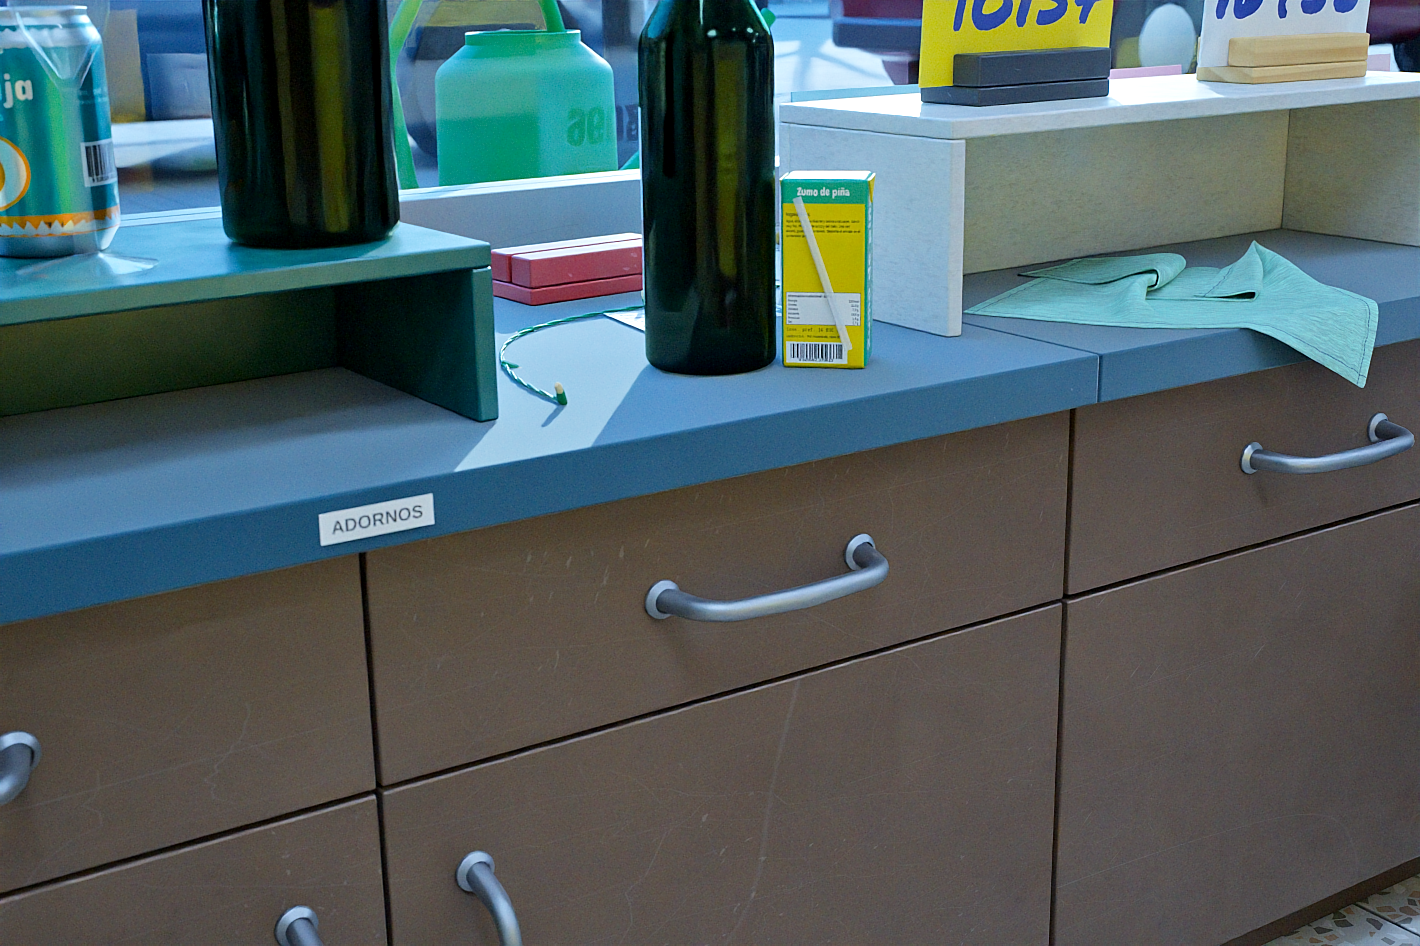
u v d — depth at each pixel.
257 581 0.796
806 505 0.962
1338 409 1.200
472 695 0.871
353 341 1.009
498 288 1.234
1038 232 1.327
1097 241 1.364
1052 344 1.061
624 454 0.865
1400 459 1.252
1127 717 1.148
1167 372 1.068
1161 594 1.141
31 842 0.764
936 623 1.035
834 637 0.994
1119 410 1.082
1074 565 1.090
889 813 1.048
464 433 0.882
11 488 0.802
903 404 0.958
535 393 0.962
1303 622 1.230
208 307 0.979
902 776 1.047
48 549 0.721
